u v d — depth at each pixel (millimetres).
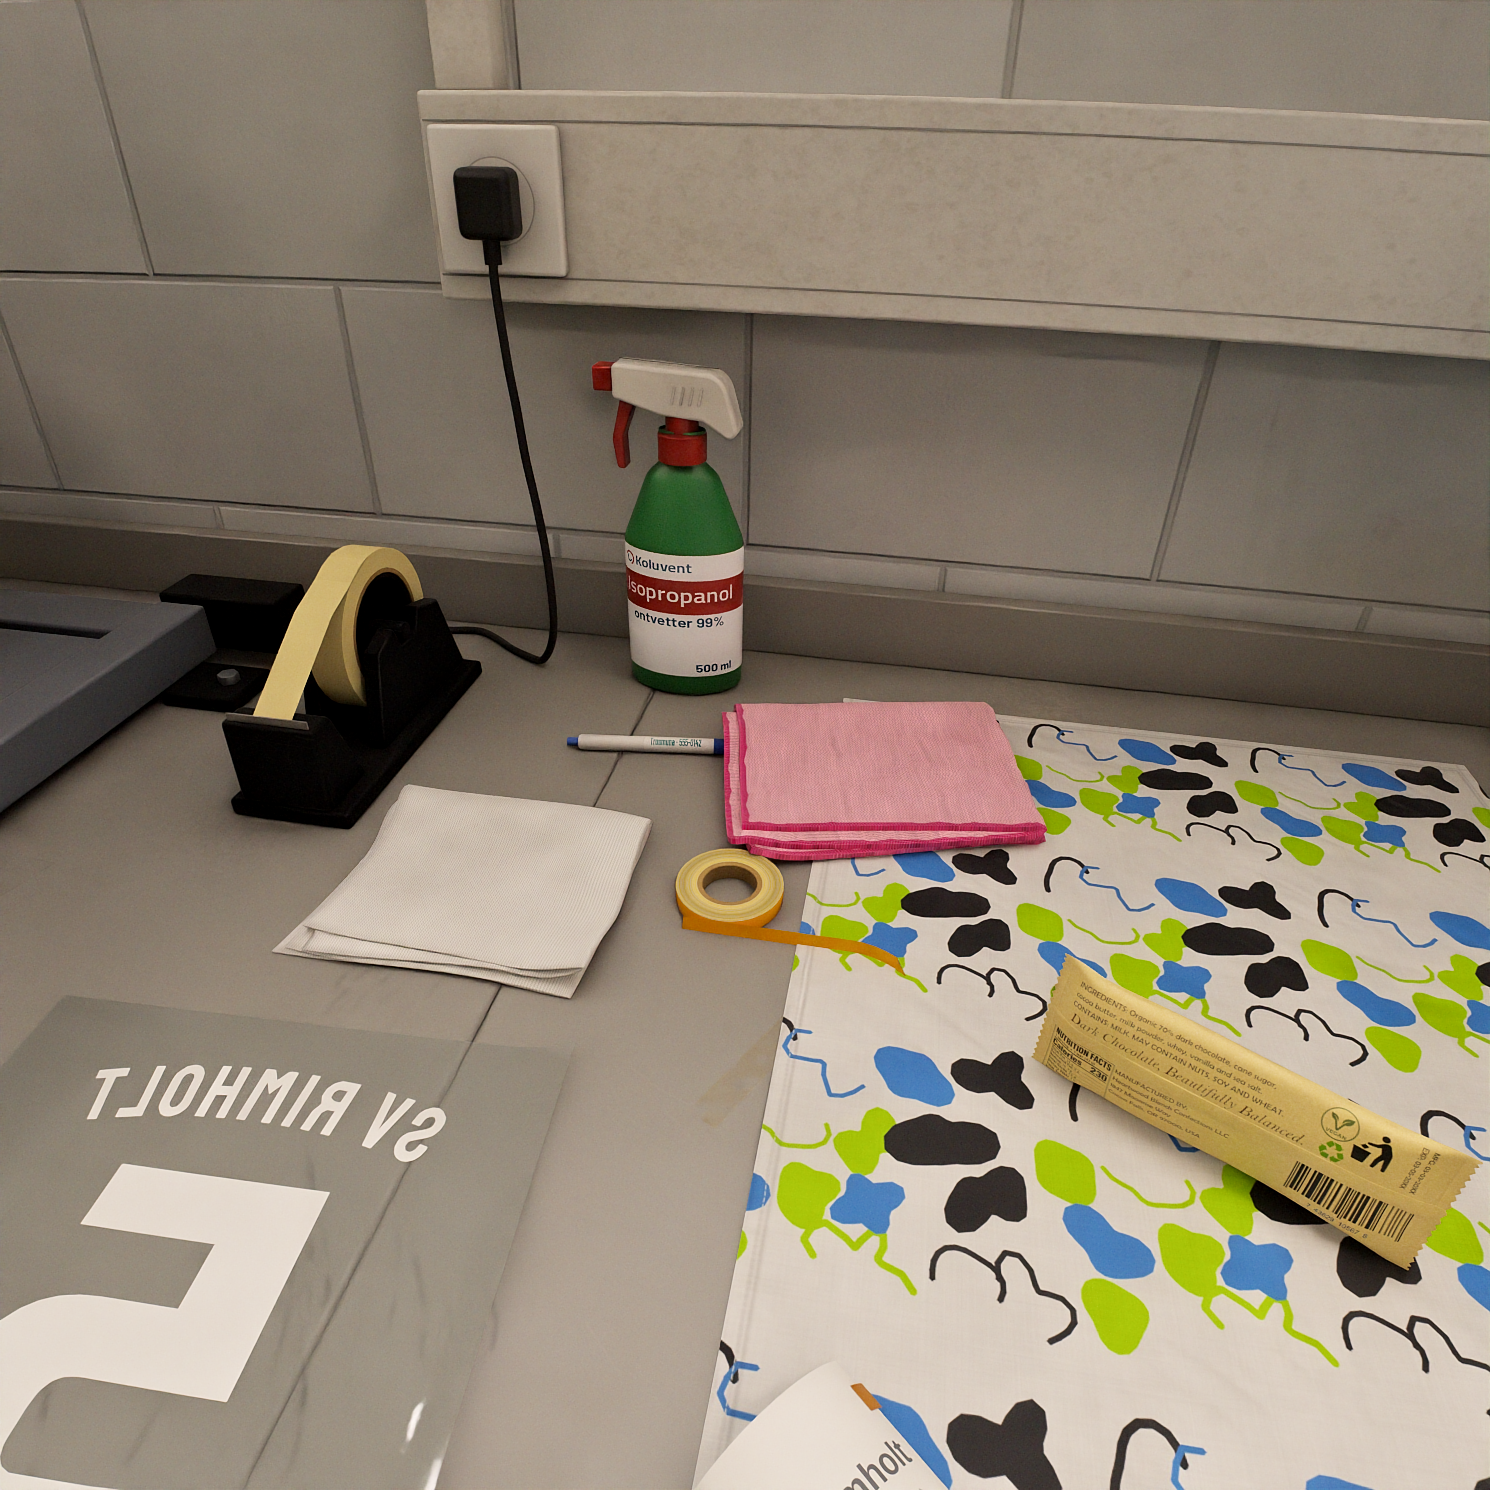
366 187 656
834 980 481
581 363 696
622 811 596
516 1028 454
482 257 609
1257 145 512
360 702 626
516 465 749
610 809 598
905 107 533
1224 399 633
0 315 755
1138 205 538
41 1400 314
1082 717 701
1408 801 618
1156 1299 351
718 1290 353
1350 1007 471
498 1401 320
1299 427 633
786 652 771
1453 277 528
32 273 731
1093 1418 317
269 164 658
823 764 616
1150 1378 328
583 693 716
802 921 516
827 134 547
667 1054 443
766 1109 418
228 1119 408
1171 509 678
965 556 724
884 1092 426
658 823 587
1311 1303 350
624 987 477
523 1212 377
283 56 619
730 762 617
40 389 786
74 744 610
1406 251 526
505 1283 354
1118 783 629
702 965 490
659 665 704
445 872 535
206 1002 462
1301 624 705
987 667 746
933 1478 297
